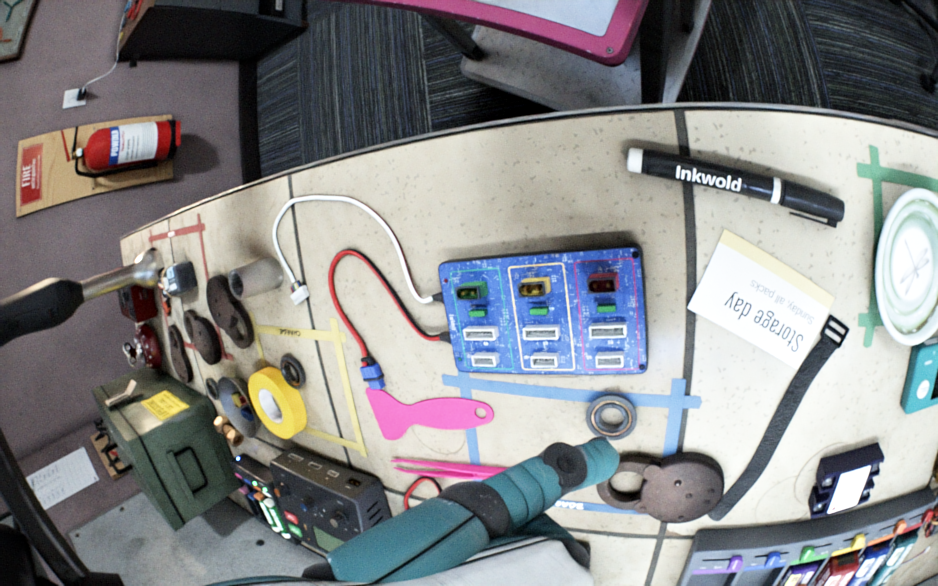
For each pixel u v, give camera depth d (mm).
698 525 252
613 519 282
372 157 294
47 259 730
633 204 228
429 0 283
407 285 307
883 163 144
